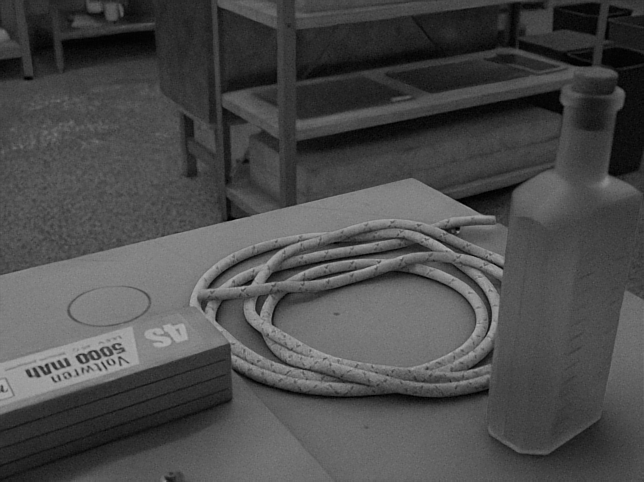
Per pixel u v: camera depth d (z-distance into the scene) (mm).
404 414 455
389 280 587
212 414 440
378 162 2598
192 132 3116
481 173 2840
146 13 4747
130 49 4912
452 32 3156
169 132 3625
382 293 571
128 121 3753
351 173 2560
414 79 2806
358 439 437
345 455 426
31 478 397
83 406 403
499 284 583
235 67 2749
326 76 2848
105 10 4665
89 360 419
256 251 615
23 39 4243
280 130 2358
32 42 4820
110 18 4636
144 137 3567
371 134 2757
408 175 2679
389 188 733
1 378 405
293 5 2208
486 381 471
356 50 2966
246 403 448
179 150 3430
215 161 2938
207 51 2678
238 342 495
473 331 529
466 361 487
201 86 2763
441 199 712
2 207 2923
